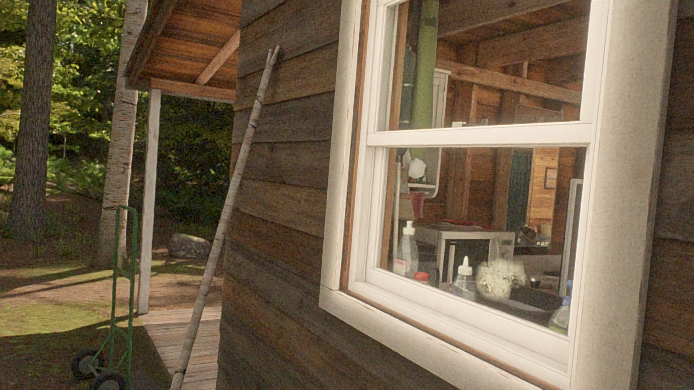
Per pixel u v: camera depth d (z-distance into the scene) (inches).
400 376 48.82
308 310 66.30
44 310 178.33
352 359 56.29
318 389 63.33
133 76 176.63
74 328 162.55
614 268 30.11
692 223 27.30
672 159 28.47
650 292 29.14
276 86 78.94
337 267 58.93
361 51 58.41
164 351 149.43
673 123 28.35
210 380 132.01
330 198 60.59
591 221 31.50
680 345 27.55
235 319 91.33
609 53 30.95
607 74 31.00
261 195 82.67
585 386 31.38
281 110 77.18
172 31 150.41
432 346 43.75
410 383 47.47
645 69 29.03
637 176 29.16
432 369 43.62
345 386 57.52
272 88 80.32
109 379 113.70
